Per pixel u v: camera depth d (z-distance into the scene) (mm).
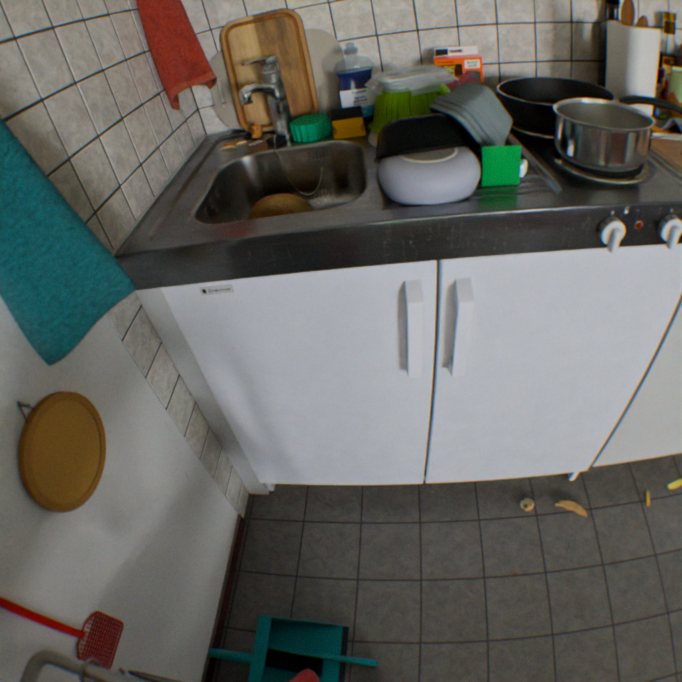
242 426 987
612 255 525
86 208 645
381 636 859
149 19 800
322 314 711
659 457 926
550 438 840
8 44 470
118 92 737
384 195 644
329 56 939
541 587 819
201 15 928
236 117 1076
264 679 839
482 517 1013
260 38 926
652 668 548
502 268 585
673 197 448
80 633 502
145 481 741
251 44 938
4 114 476
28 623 427
